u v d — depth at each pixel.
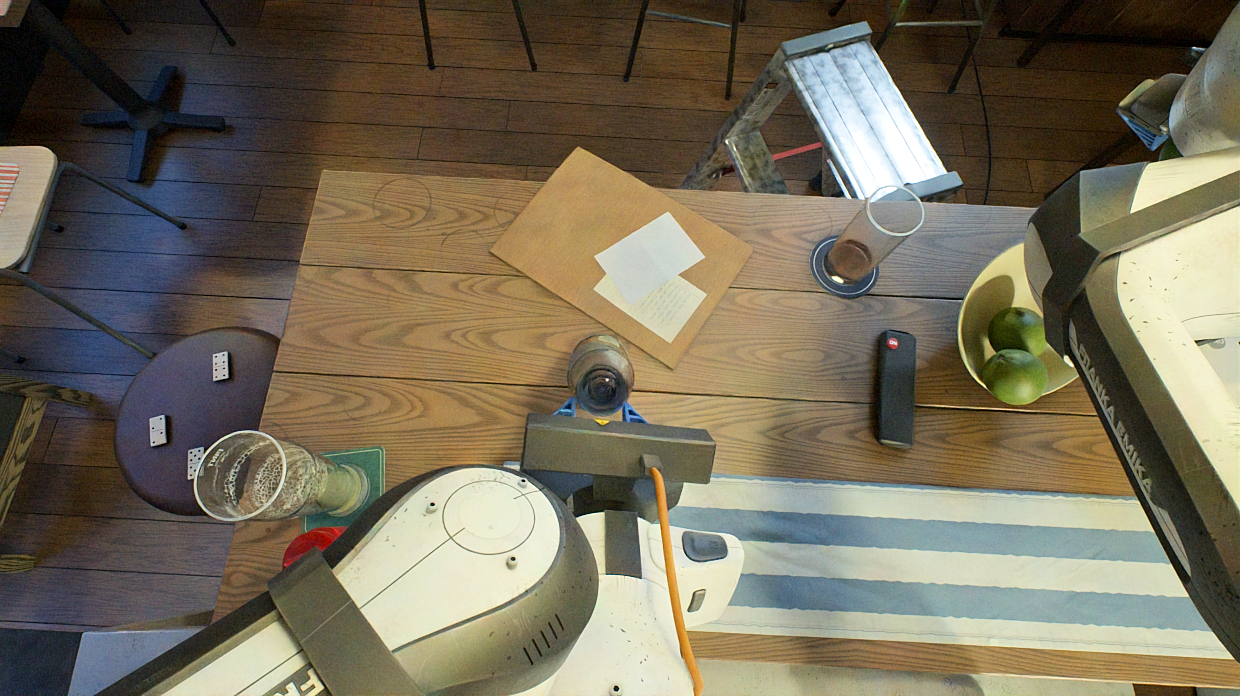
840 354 0.743
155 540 1.593
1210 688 1.469
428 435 0.702
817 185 1.931
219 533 1.602
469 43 2.157
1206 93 0.314
